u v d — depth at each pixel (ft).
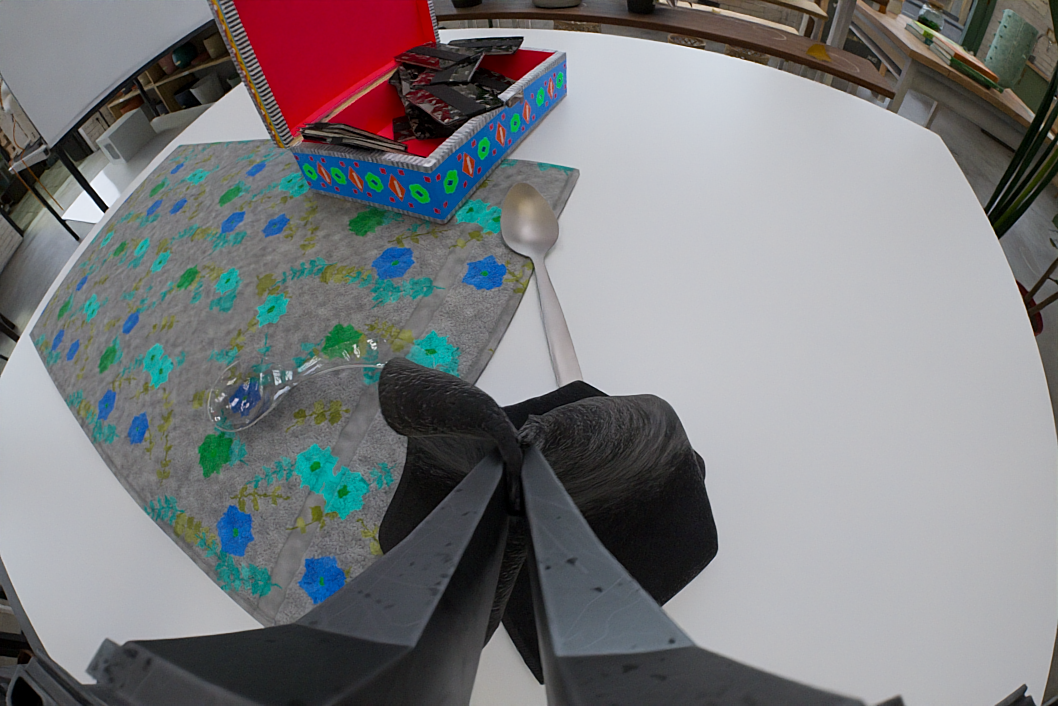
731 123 1.289
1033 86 3.832
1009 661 0.324
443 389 0.307
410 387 0.318
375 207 1.142
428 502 0.716
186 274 1.111
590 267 0.978
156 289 1.100
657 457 0.598
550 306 0.914
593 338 0.881
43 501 0.730
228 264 1.102
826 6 5.662
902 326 0.822
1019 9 2.951
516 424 0.774
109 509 0.730
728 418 0.765
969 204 1.062
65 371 0.973
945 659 0.409
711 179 1.122
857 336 0.823
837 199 1.066
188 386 0.889
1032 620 0.348
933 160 1.211
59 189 9.002
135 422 0.845
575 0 2.947
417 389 0.314
